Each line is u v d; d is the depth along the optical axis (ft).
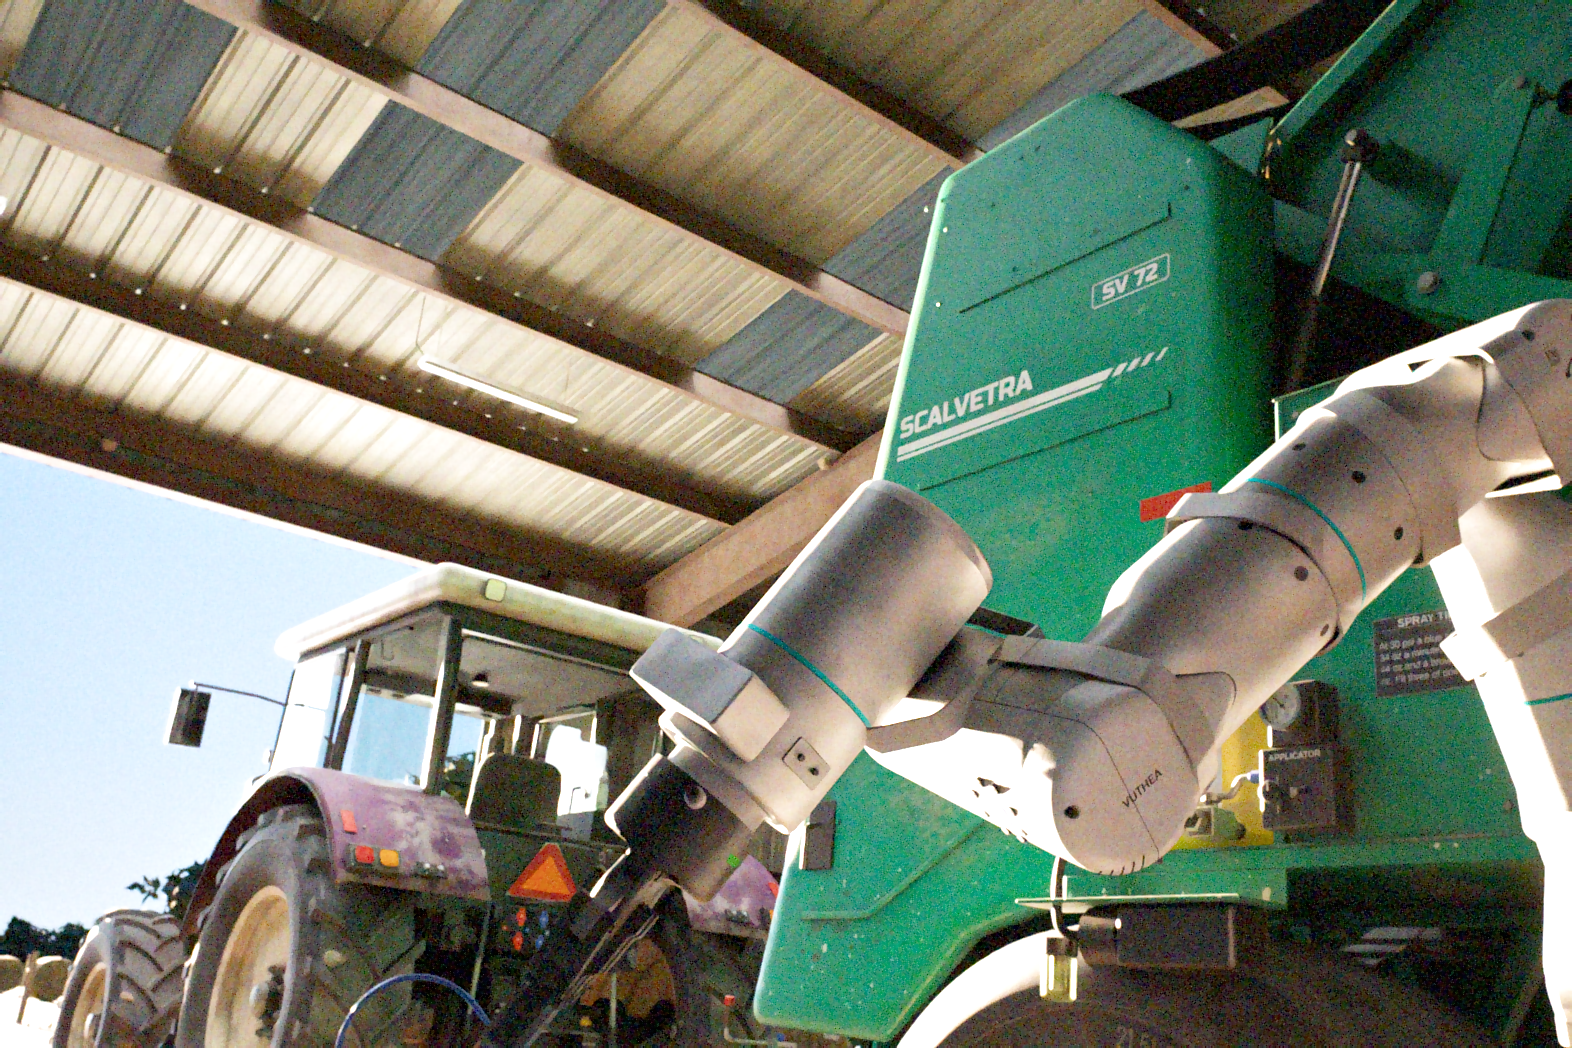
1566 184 8.672
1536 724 3.052
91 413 37.282
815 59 27.469
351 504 41.176
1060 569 9.457
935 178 30.861
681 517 43.650
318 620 24.702
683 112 28.880
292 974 18.182
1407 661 5.766
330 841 18.437
